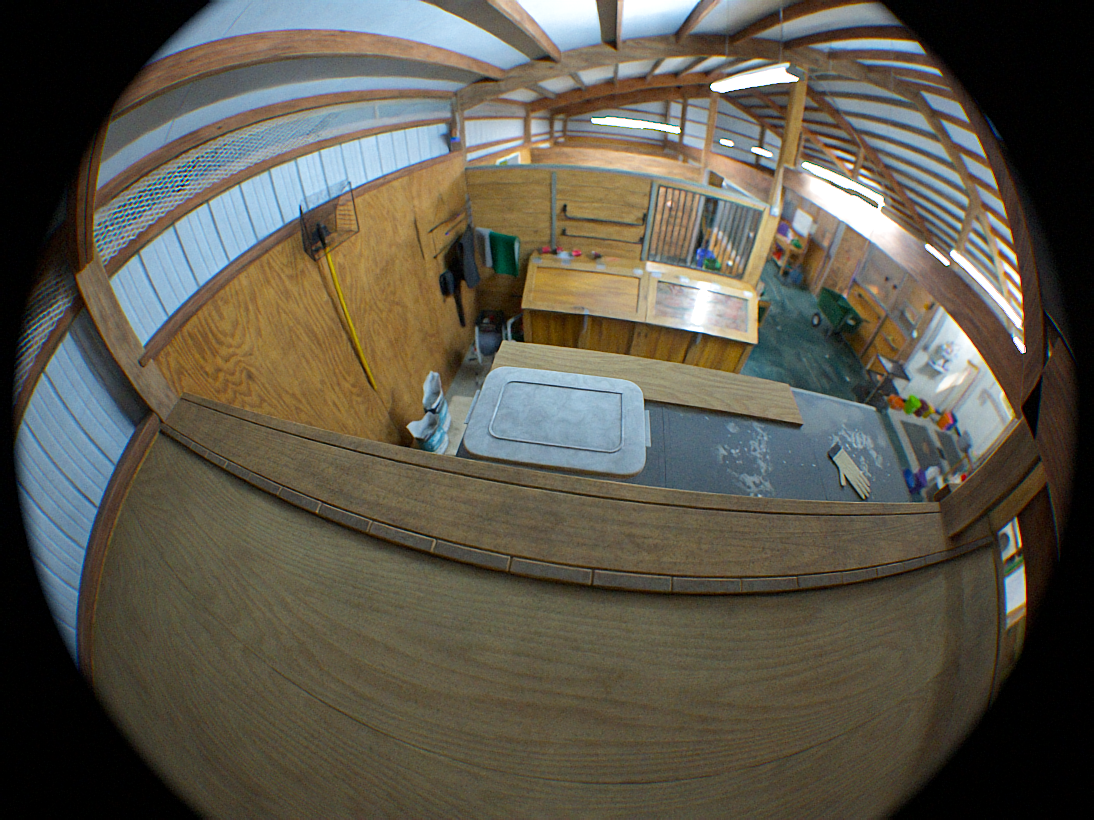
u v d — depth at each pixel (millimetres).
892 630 336
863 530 506
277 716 279
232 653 335
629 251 3576
